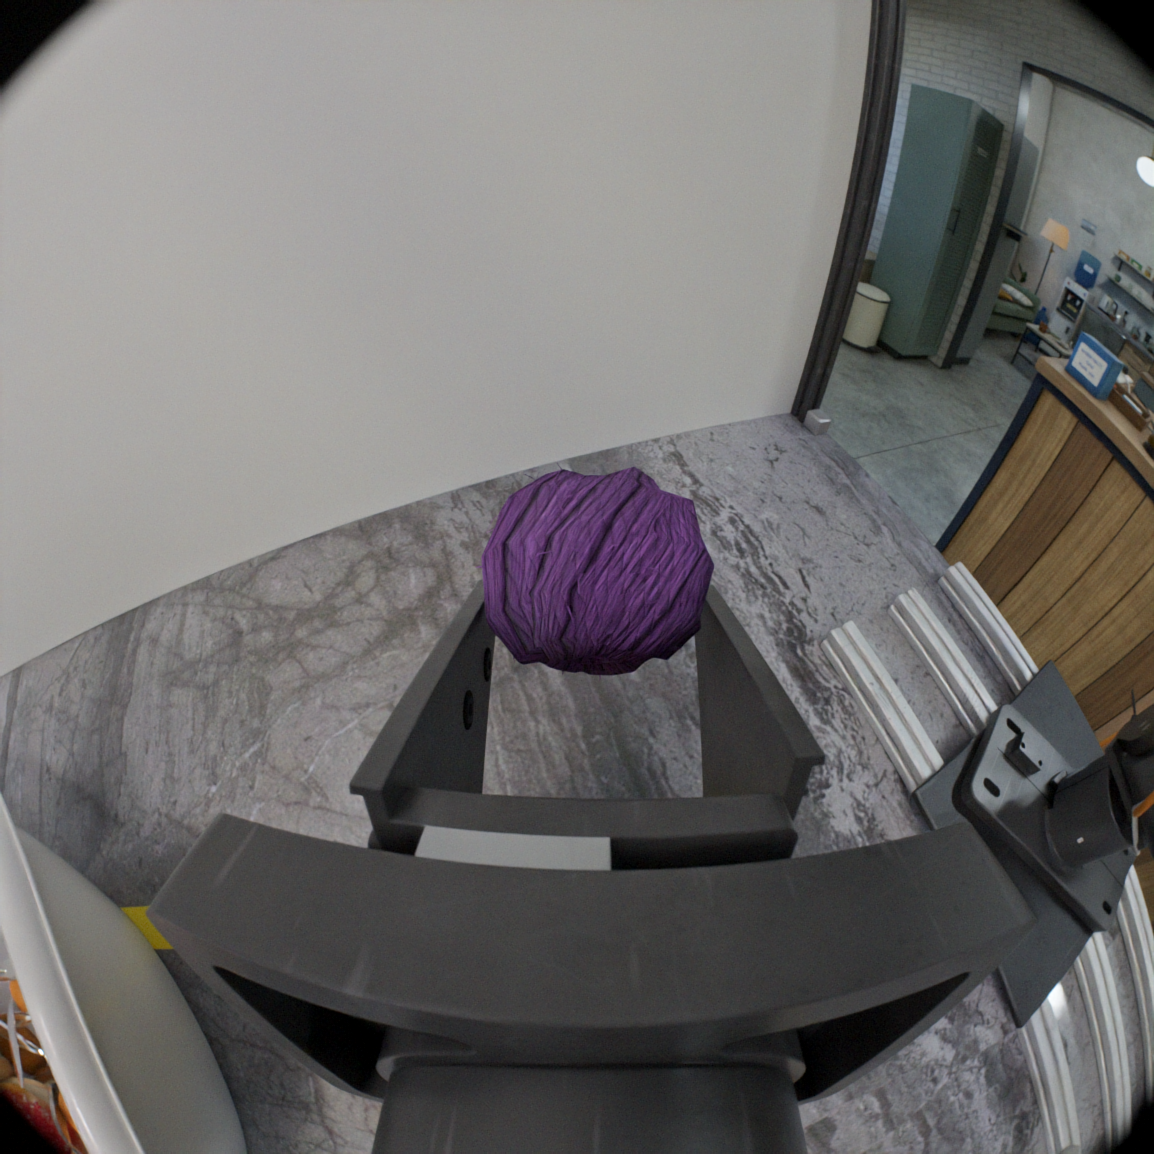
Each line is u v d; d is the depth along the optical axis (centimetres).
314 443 29.2
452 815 5.7
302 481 30.9
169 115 8.8
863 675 25.9
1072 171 171.7
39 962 5.0
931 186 150.7
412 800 5.8
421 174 18.8
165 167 11.1
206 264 16.9
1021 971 13.3
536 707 27.2
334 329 24.0
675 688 27.9
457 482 37.1
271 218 17.0
